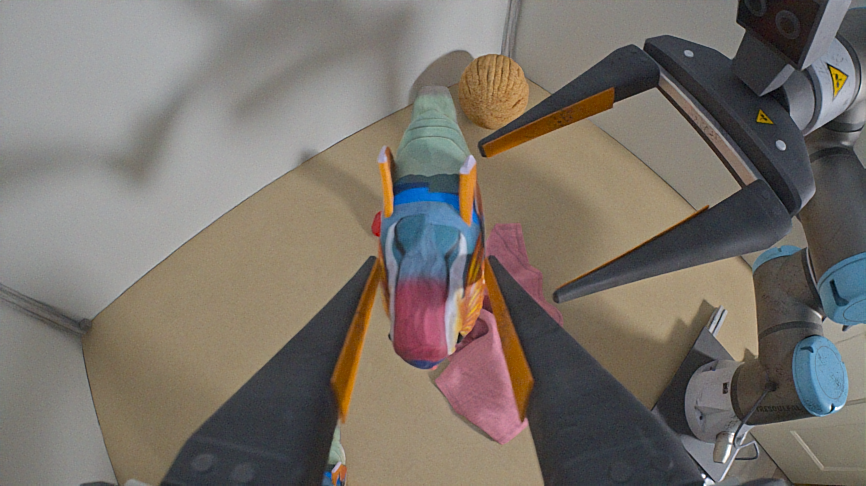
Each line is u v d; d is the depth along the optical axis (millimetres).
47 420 261
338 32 478
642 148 636
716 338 456
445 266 140
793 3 69
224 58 381
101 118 297
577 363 79
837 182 132
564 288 132
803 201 97
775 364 255
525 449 391
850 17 97
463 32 650
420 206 152
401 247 147
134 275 484
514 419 389
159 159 405
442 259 142
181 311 473
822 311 238
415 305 131
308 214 572
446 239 145
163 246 504
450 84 751
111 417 365
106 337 434
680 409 380
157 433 367
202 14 313
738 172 128
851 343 560
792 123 106
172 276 504
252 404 64
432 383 439
